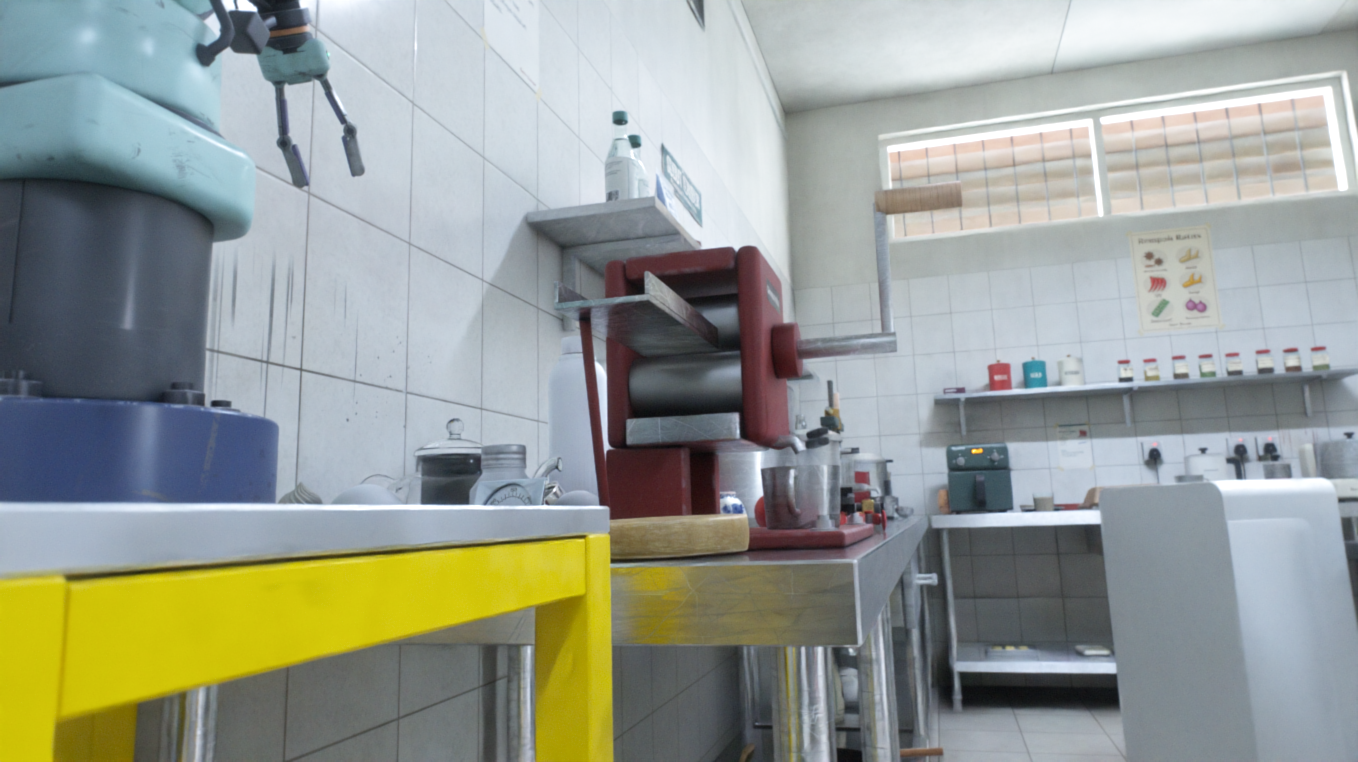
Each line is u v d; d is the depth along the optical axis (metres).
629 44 2.215
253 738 0.860
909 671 2.550
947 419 4.443
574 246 1.686
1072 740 3.185
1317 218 4.146
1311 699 2.329
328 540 0.291
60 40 0.394
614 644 0.591
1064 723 3.436
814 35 4.126
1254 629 2.330
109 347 0.384
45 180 0.383
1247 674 2.304
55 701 0.199
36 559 0.197
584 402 1.220
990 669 3.680
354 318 1.062
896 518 2.839
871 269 4.662
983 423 4.395
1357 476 3.497
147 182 0.395
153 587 0.228
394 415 1.126
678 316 0.752
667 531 0.638
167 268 0.409
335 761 0.971
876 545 0.767
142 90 0.408
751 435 0.870
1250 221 4.219
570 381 1.222
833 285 4.702
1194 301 4.227
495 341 1.406
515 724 1.257
